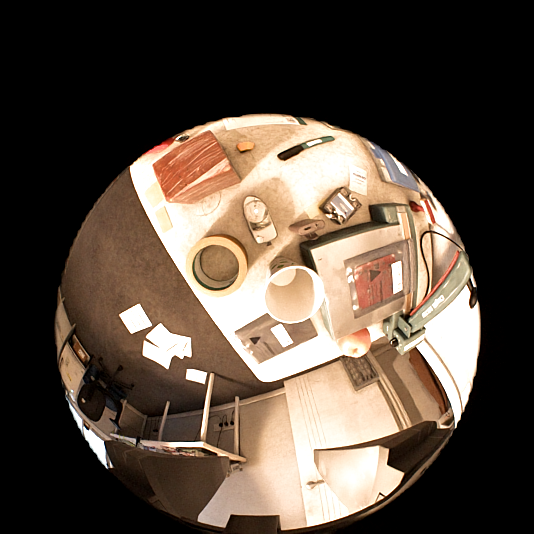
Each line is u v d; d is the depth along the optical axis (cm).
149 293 101.7
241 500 92.8
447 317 30.7
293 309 25.2
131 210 64.2
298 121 10.1
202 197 19.9
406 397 106.1
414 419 87.4
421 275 31.1
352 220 24.4
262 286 31.3
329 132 11.8
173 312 113.0
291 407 141.9
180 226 23.0
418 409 91.0
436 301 17.6
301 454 105.5
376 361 140.7
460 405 18.4
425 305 21.2
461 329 23.6
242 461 122.5
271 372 45.8
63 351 69.3
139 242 79.5
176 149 8.8
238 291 31.5
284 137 14.3
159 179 11.7
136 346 128.1
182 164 11.0
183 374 153.0
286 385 162.4
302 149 15.5
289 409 141.1
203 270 28.3
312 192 21.6
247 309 33.9
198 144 9.2
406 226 18.9
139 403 190.3
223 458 8.7
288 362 44.0
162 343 127.3
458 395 22.4
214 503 92.0
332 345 42.0
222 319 34.8
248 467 120.2
